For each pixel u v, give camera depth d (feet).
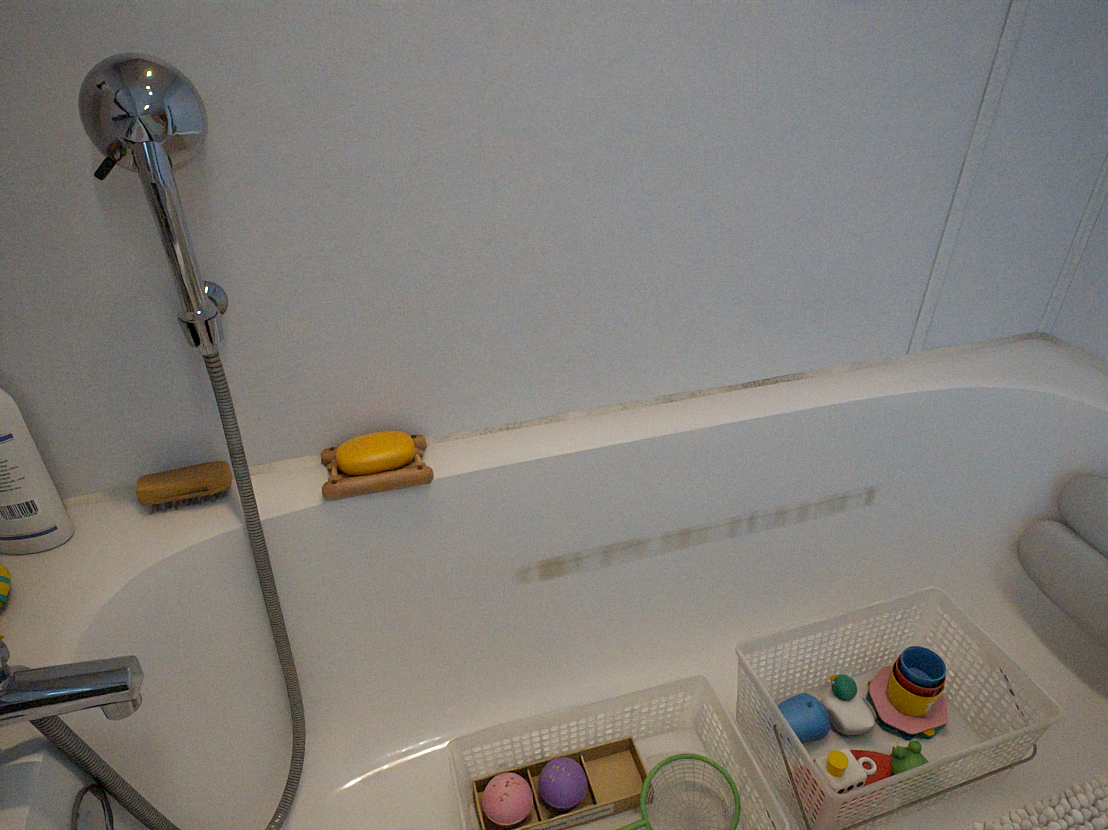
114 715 1.861
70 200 2.289
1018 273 3.715
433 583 3.203
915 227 3.361
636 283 3.065
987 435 3.701
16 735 2.025
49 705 1.767
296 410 2.895
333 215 2.553
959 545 3.980
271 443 2.937
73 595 2.436
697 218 2.994
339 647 3.158
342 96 2.369
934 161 3.203
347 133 2.430
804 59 2.779
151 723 2.584
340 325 2.768
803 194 3.087
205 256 2.495
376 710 3.355
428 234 2.689
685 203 2.942
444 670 3.426
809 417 3.442
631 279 3.048
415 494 2.972
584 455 3.152
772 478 3.548
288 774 3.117
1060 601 3.442
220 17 2.163
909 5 2.794
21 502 2.475
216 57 2.211
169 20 2.130
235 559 2.765
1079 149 3.415
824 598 3.996
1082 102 3.280
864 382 3.583
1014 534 3.844
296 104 2.341
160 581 2.600
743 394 3.484
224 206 2.432
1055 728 3.515
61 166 2.235
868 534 3.909
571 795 3.096
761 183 2.999
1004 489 3.801
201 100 2.111
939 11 2.844
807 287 3.351
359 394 2.943
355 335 2.807
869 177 3.143
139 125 2.020
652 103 2.689
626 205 2.868
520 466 3.077
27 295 2.391
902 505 3.865
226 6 2.154
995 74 3.057
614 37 2.529
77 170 2.253
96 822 2.069
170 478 2.747
